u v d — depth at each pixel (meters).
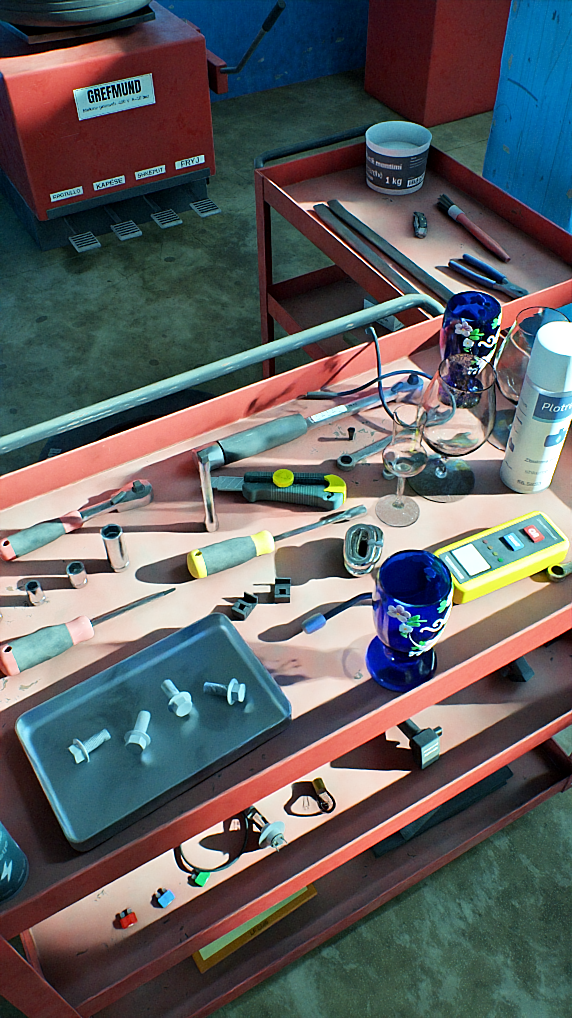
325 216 1.685
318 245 1.616
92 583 0.947
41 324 2.619
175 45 2.572
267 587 0.941
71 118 2.559
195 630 0.885
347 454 1.072
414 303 1.241
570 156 1.709
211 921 1.015
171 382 1.110
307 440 1.105
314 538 0.990
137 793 0.778
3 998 1.359
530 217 1.619
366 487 1.046
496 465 1.070
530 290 1.513
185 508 1.024
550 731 1.153
